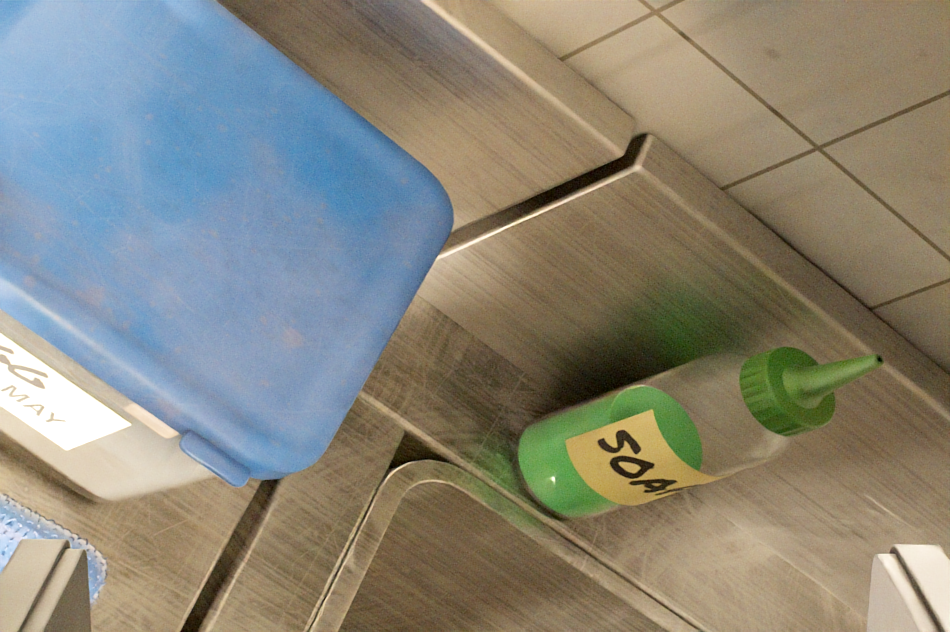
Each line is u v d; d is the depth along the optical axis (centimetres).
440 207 89.8
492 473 100.7
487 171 94.8
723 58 90.1
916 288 98.0
